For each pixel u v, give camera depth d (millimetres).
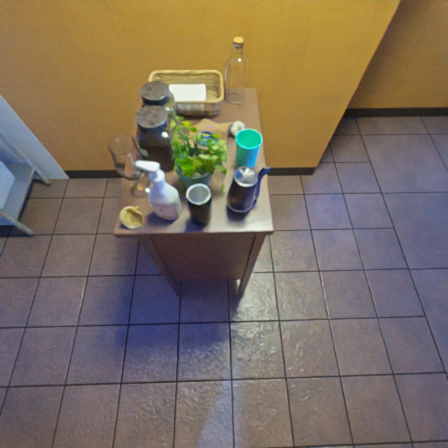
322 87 1421
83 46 1205
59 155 1832
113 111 1521
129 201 770
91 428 1349
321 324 1593
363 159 2185
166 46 1214
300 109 1543
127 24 1131
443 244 1843
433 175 2117
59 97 1432
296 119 1608
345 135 2306
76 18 1106
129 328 1570
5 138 1594
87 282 1691
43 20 1110
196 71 930
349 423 1373
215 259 1072
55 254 1775
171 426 1357
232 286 1692
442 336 1570
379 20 1144
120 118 1566
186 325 1581
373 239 1855
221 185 749
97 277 1707
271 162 1957
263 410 1393
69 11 1084
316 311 1627
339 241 1845
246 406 1400
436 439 1345
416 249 1823
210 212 690
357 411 1396
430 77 2083
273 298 1660
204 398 1414
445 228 1900
